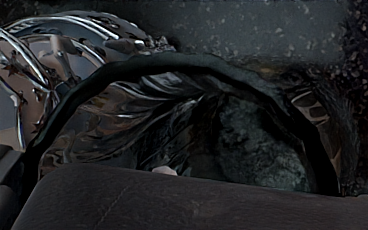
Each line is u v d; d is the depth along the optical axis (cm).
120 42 26.9
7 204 9.9
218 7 31.0
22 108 18.0
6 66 18.0
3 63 18.0
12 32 27.8
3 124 17.5
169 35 30.5
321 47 31.4
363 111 31.9
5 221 9.7
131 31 30.2
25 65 18.8
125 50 27.6
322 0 31.0
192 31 31.1
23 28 27.8
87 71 26.4
